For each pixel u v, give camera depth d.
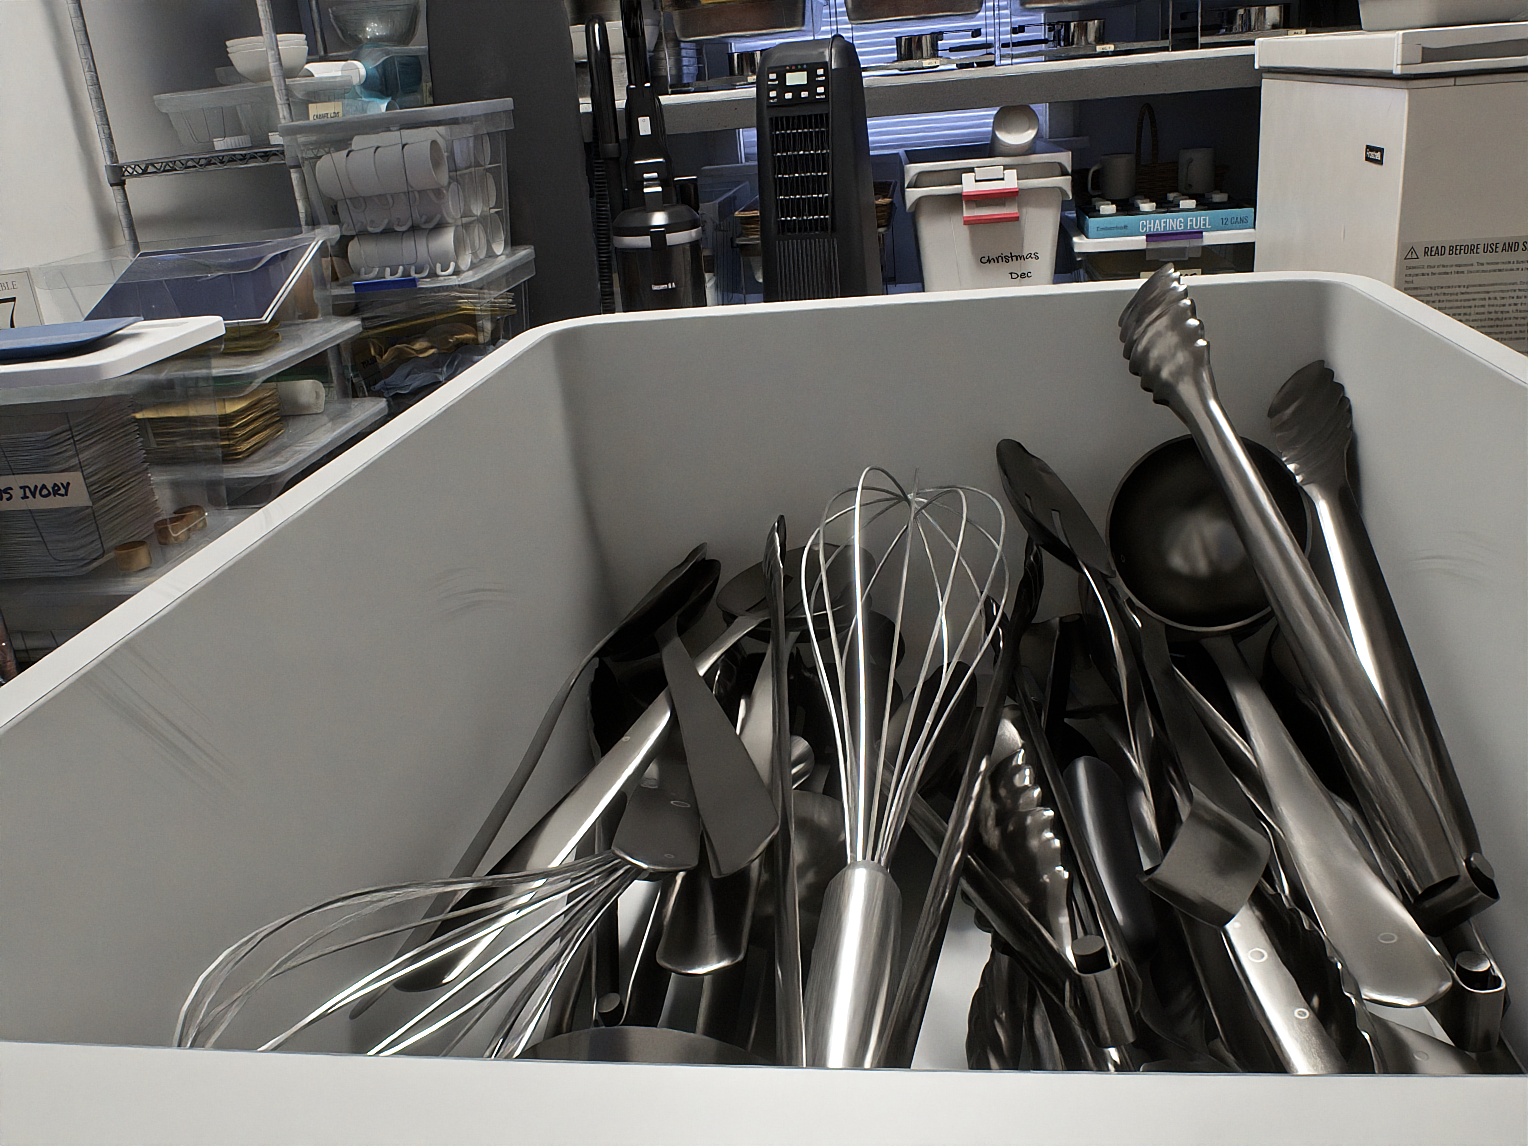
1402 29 2.157
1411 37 1.723
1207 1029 0.388
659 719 0.475
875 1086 0.142
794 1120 0.139
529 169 2.698
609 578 0.631
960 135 3.411
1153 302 0.526
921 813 0.401
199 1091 0.150
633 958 0.445
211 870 0.304
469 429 0.498
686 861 0.333
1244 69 2.590
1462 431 0.422
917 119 3.413
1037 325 0.591
